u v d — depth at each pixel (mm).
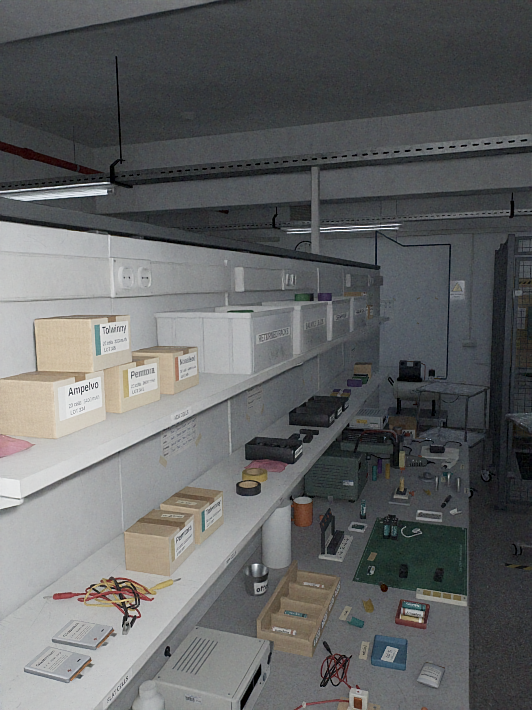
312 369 2827
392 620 1592
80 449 709
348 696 1302
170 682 1212
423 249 6771
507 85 3730
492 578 3541
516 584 3467
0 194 3531
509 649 2856
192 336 1308
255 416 2074
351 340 3764
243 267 1845
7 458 675
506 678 2647
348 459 2425
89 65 3293
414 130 4312
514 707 2467
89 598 975
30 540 1007
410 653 1450
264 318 1343
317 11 2680
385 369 7100
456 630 1542
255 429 2078
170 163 5010
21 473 620
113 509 1244
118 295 1165
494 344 6522
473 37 2990
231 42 3009
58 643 867
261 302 2009
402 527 2192
